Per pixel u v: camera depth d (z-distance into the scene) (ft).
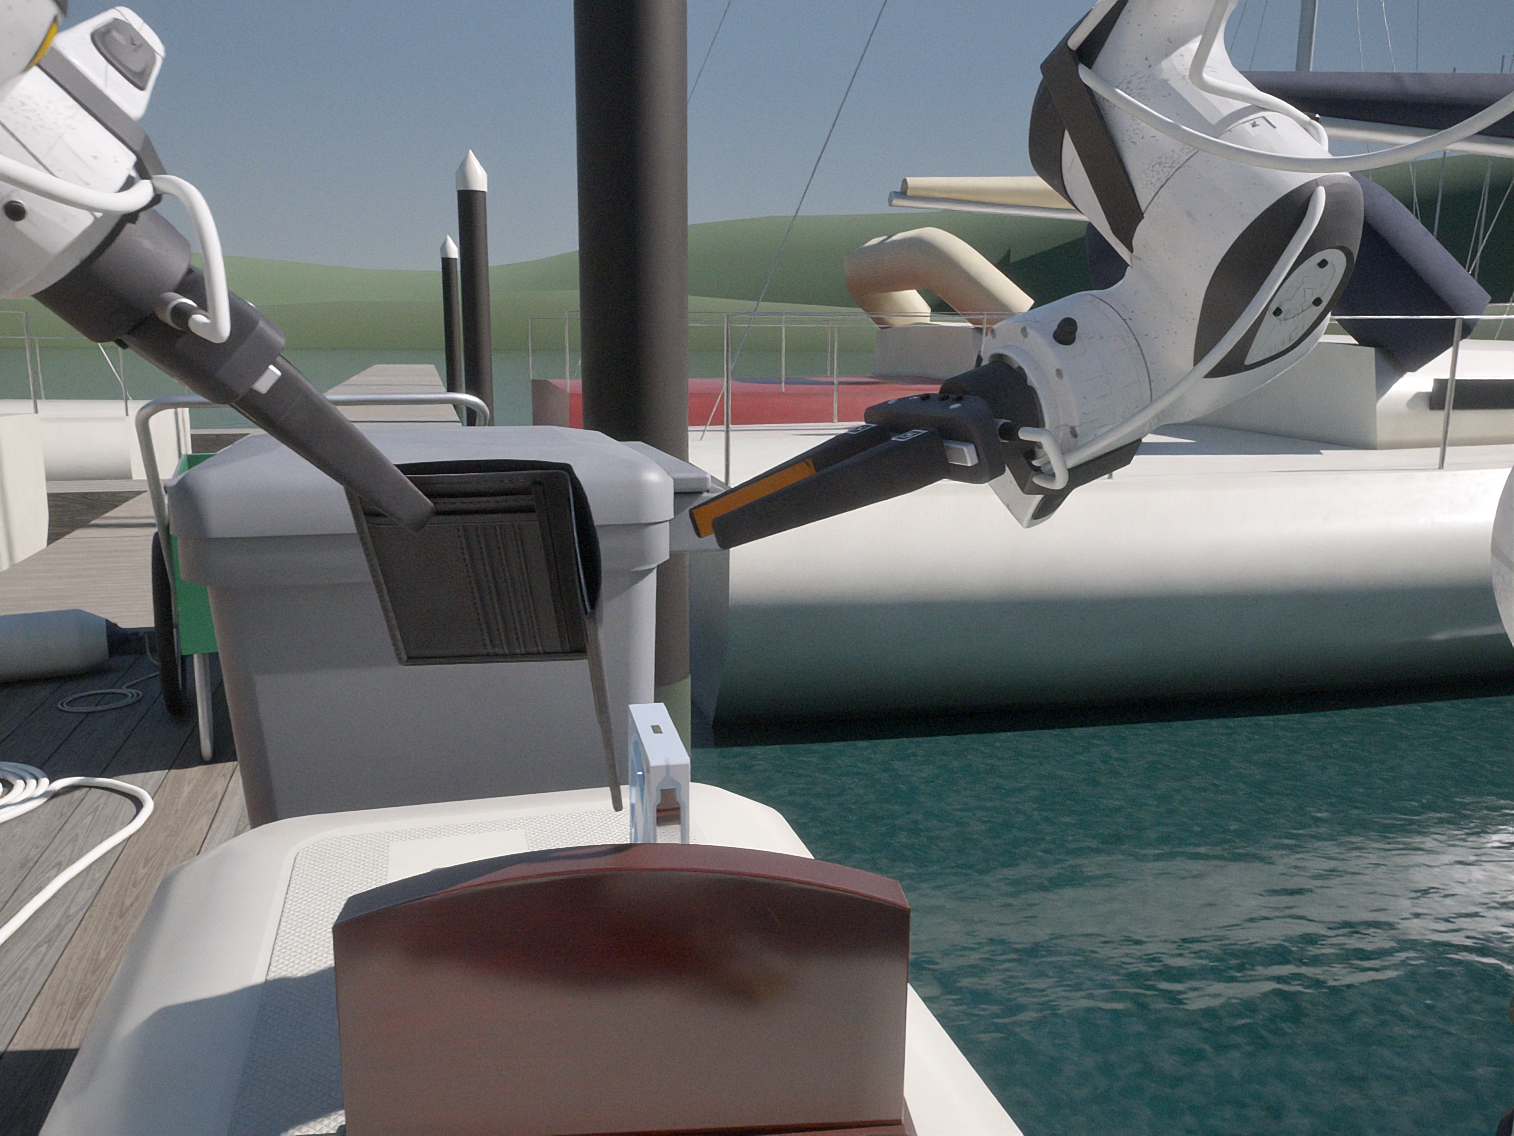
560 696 3.932
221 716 10.228
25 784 8.657
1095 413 1.925
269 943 2.414
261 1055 2.031
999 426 1.868
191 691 10.944
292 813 3.782
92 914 6.707
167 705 9.818
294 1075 1.976
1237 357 1.864
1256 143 1.732
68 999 5.846
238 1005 2.193
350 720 3.761
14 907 6.783
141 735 9.726
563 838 2.924
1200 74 1.652
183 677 10.646
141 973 2.499
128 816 8.081
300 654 3.669
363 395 7.559
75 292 1.324
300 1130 1.839
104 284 1.328
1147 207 1.823
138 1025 2.226
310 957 2.353
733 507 1.952
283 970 2.304
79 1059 2.299
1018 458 2.032
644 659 4.001
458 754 3.884
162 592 9.480
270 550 3.530
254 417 1.464
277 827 3.033
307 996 2.214
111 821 7.996
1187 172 1.764
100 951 6.304
